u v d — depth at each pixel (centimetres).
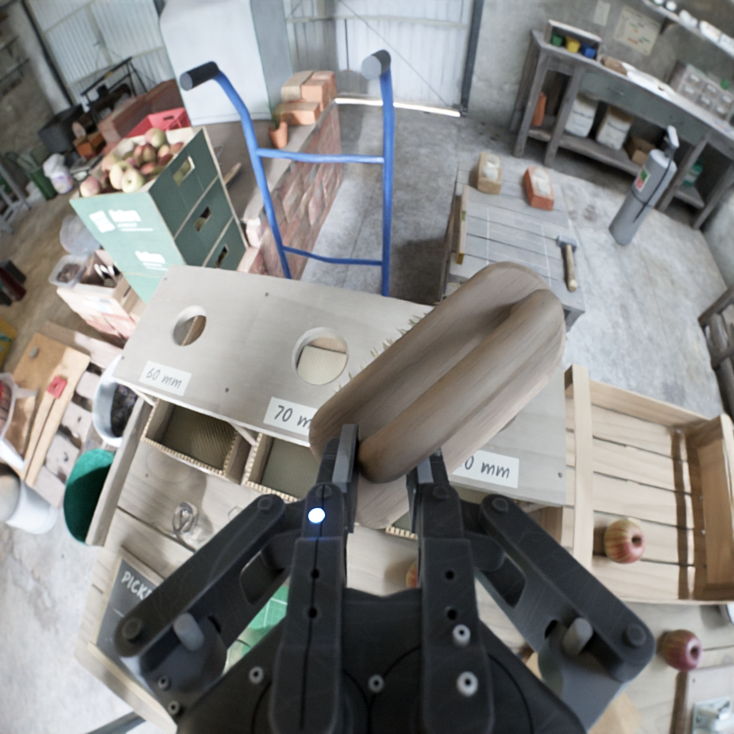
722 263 176.3
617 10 138.2
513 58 199.2
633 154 192.8
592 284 168.3
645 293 166.7
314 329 41.0
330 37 223.9
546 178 128.1
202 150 79.0
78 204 68.9
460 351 14.7
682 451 46.4
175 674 5.3
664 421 47.4
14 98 220.4
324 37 223.2
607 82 152.4
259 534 8.2
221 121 149.9
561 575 6.6
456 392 9.9
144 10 199.6
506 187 134.3
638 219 165.8
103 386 108.5
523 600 7.4
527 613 7.3
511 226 122.5
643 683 32.2
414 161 218.3
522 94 214.5
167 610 5.9
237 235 109.1
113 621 37.4
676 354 147.9
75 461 102.7
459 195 130.6
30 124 258.2
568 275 109.0
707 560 37.5
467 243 117.6
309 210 162.5
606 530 40.7
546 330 9.9
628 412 49.2
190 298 44.1
